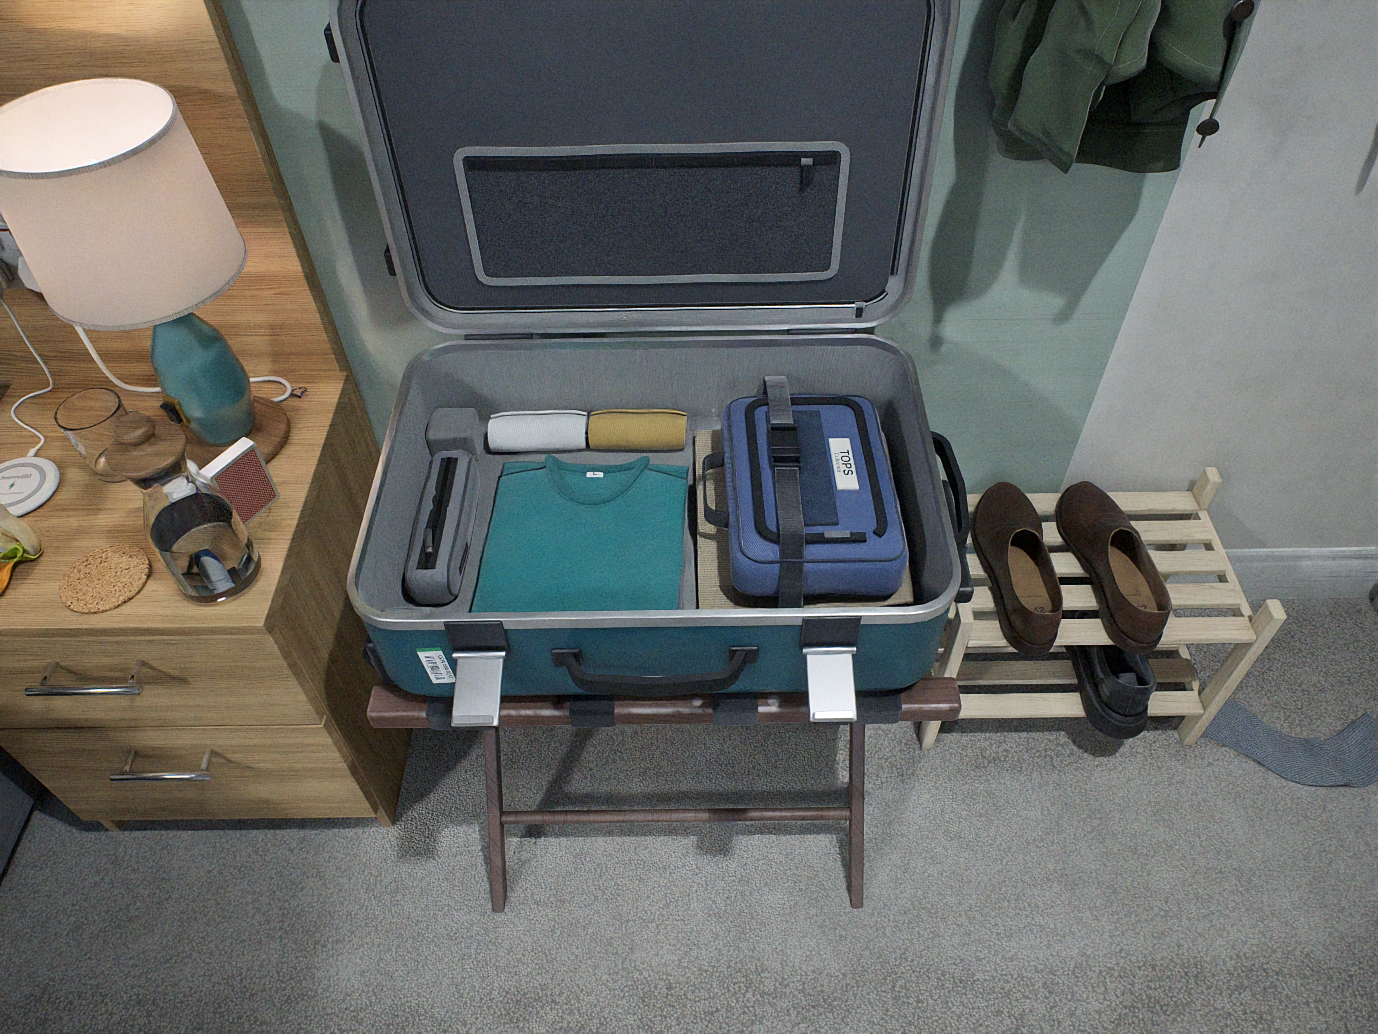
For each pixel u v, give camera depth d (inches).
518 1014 51.96
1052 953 53.53
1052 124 36.52
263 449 47.08
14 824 56.01
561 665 38.59
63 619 41.59
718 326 46.57
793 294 46.01
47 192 34.54
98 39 39.01
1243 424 56.86
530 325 46.75
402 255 44.37
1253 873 56.16
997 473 59.76
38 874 57.18
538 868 56.97
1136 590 53.65
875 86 39.01
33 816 59.47
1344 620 67.16
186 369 43.11
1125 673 58.41
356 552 38.56
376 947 54.26
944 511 39.47
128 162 35.07
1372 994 51.97
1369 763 60.09
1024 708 58.72
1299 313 51.03
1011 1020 51.42
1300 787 59.46
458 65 38.33
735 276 44.95
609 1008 52.08
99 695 46.19
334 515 50.07
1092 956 53.40
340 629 50.67
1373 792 59.19
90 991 53.01
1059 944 53.83
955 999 52.11
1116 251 48.19
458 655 37.45
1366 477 60.22
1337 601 68.18
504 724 41.77
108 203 35.35
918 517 43.38
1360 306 50.73
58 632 41.57
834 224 43.25
